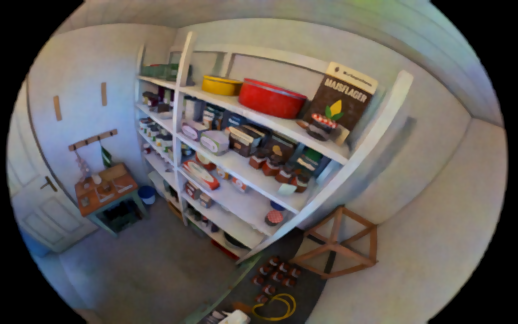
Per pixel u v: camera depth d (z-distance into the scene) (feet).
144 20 1.350
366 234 2.142
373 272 1.283
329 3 0.642
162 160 4.222
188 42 1.364
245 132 2.155
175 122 2.210
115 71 2.018
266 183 1.929
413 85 1.031
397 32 0.530
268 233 2.204
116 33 1.205
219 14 1.552
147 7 0.785
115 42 1.398
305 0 0.731
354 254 1.464
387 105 0.767
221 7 1.237
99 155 2.872
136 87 2.787
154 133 3.163
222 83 1.723
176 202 4.414
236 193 2.772
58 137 1.360
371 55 1.180
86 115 1.973
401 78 0.600
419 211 1.281
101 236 2.948
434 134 1.085
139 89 2.997
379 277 1.085
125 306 1.242
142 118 3.521
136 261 2.995
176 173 3.022
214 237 3.833
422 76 0.864
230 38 2.032
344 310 0.956
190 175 2.797
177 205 4.334
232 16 1.633
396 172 1.660
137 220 4.316
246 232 3.113
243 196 2.758
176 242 4.287
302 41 1.557
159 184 4.752
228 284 2.809
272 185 1.928
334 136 1.414
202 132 2.127
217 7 1.235
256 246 2.860
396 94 0.686
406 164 1.523
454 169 0.825
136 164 4.388
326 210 2.641
